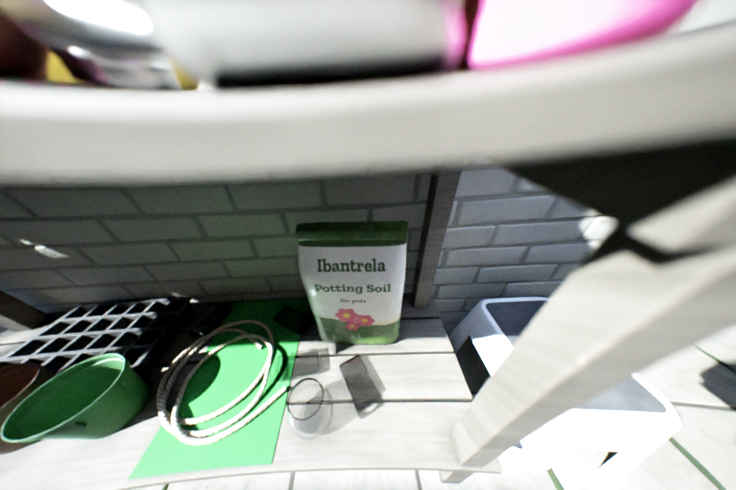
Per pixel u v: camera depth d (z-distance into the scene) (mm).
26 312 706
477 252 628
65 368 558
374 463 415
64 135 69
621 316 143
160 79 207
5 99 65
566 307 176
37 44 199
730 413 643
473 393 671
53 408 467
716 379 701
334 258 428
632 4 84
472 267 669
